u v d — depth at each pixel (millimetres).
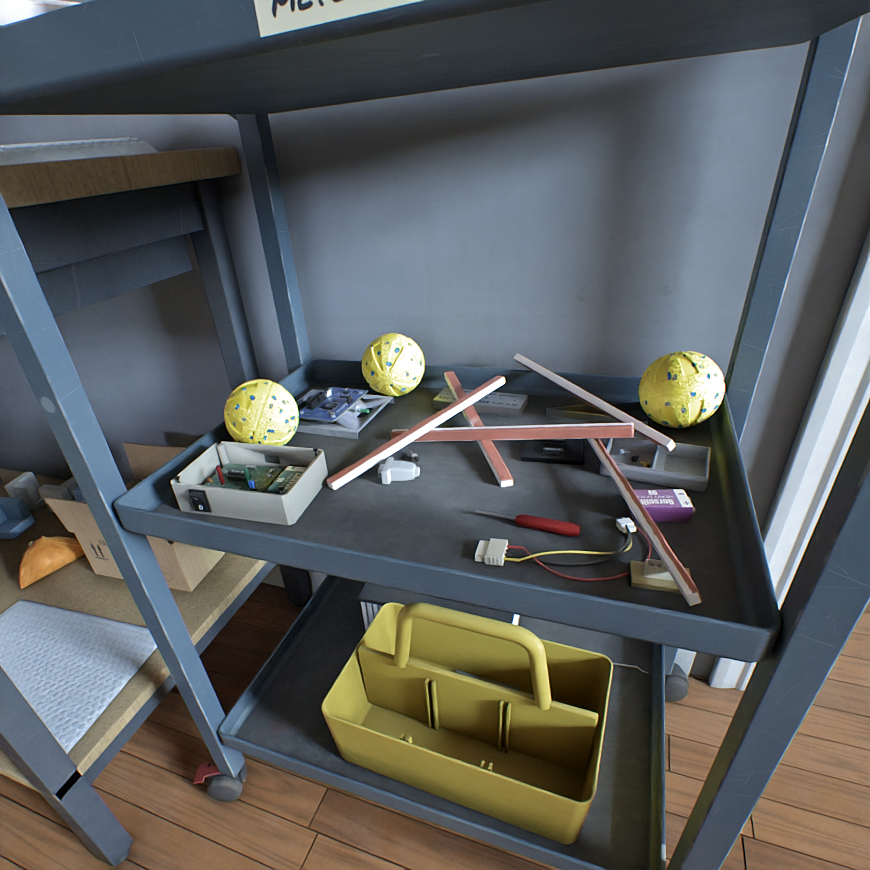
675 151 533
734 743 371
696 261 576
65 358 436
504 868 678
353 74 353
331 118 633
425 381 731
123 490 508
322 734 705
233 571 906
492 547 425
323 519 491
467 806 604
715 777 404
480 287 677
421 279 699
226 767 737
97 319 952
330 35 232
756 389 622
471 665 746
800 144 451
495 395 657
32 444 1245
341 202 683
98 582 912
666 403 537
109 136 751
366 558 401
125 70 271
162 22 251
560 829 549
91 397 1074
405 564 390
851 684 845
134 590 559
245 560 928
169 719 905
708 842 433
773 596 331
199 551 881
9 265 386
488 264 658
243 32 241
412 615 588
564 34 281
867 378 567
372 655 668
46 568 928
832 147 489
